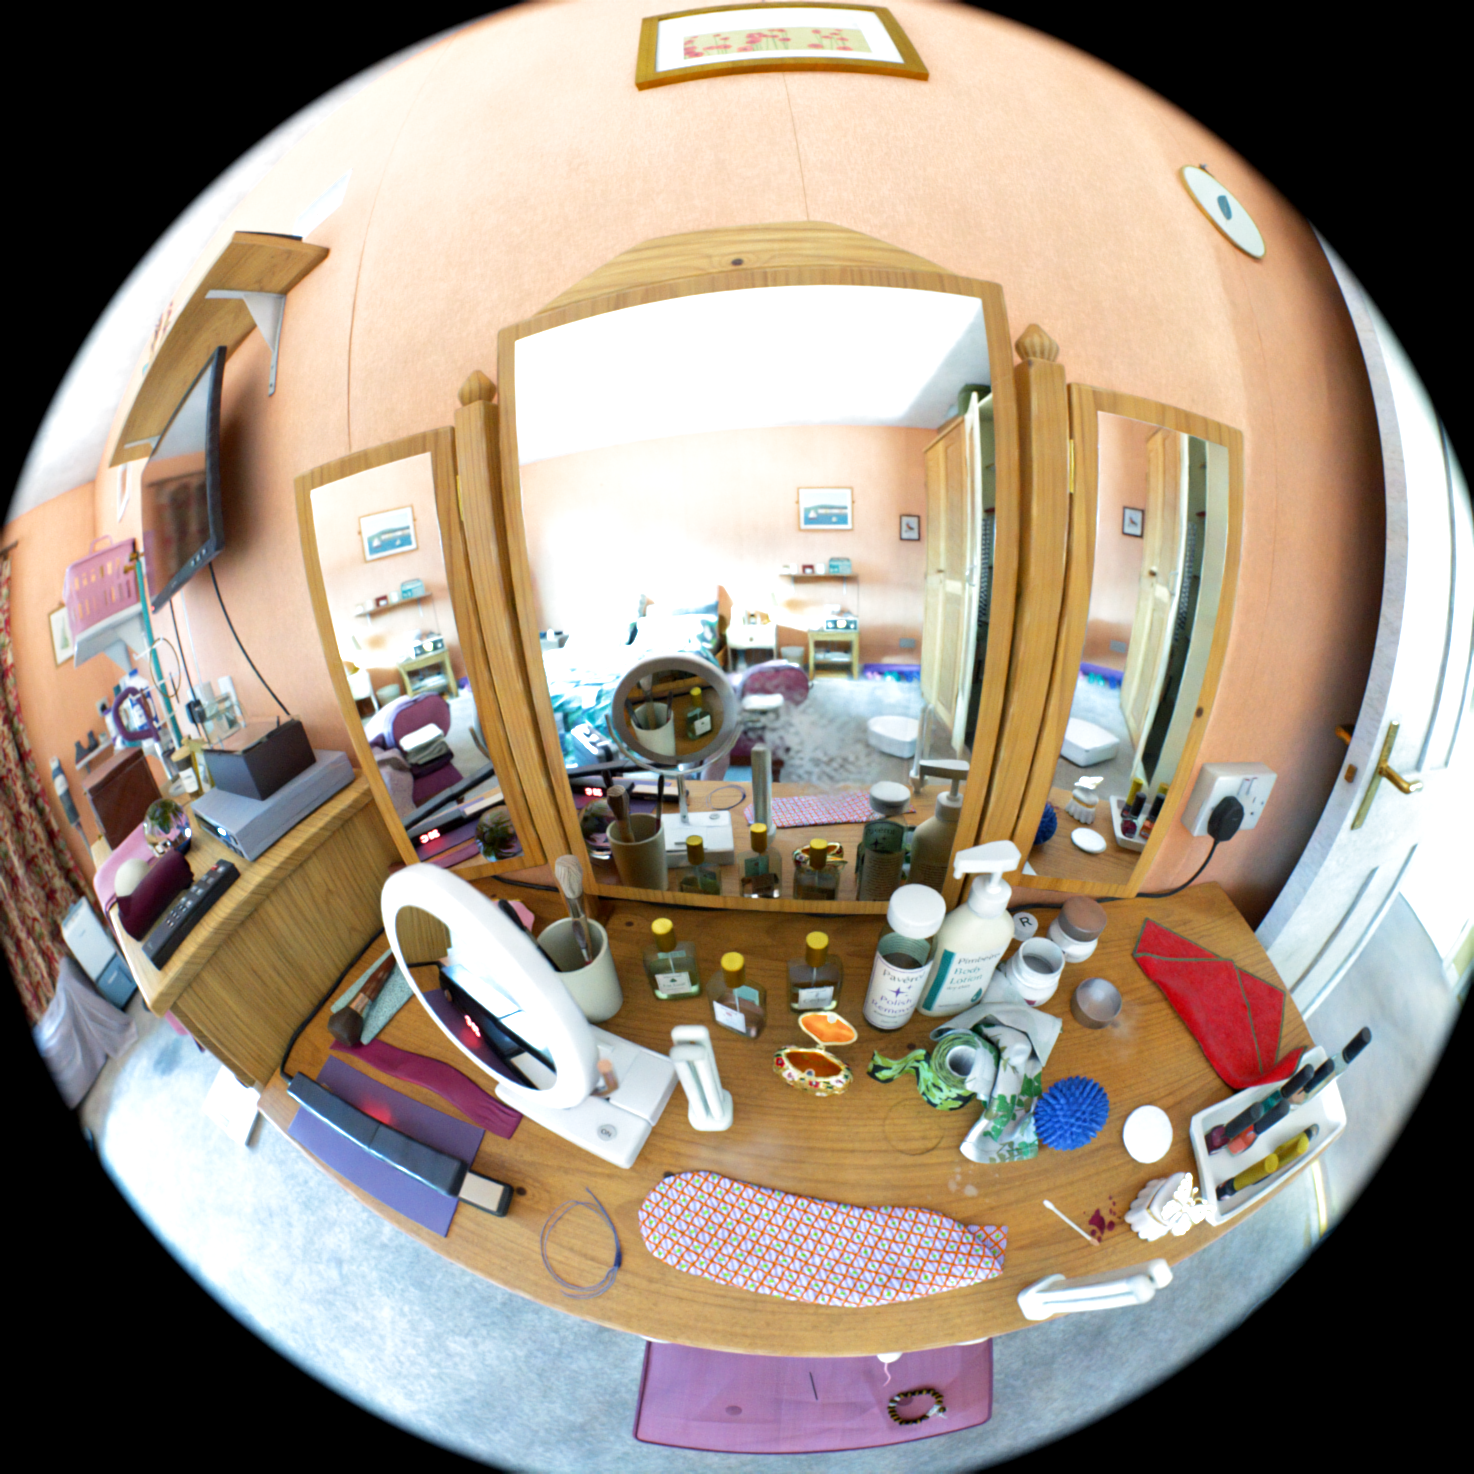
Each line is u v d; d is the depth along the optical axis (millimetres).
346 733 536
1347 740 230
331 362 289
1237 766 356
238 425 316
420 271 243
